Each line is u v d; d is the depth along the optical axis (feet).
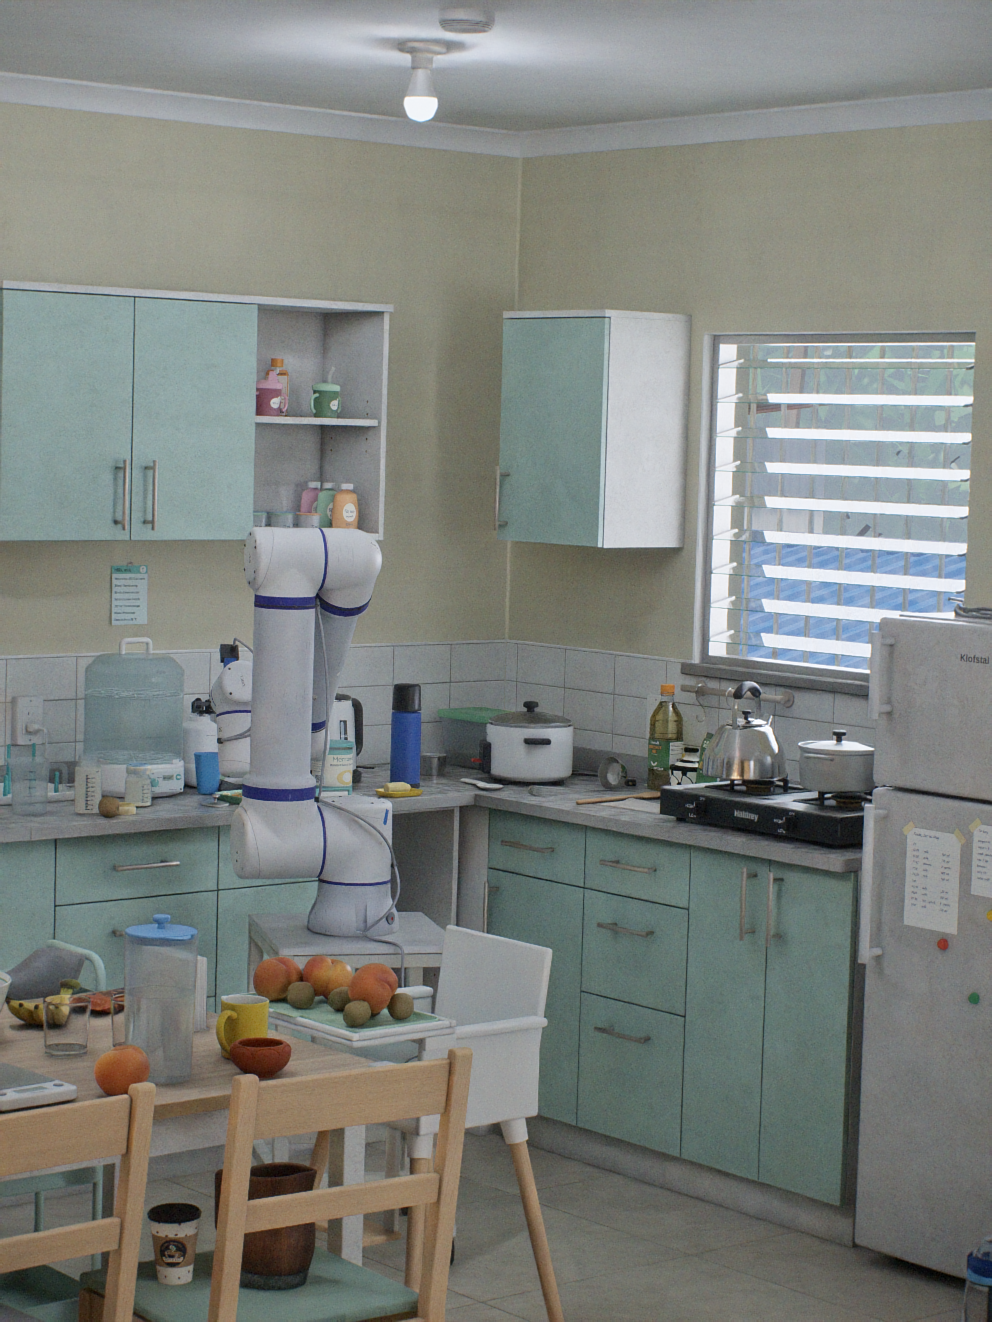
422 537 25.713
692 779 23.517
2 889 21.097
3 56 21.425
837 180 23.129
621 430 24.039
